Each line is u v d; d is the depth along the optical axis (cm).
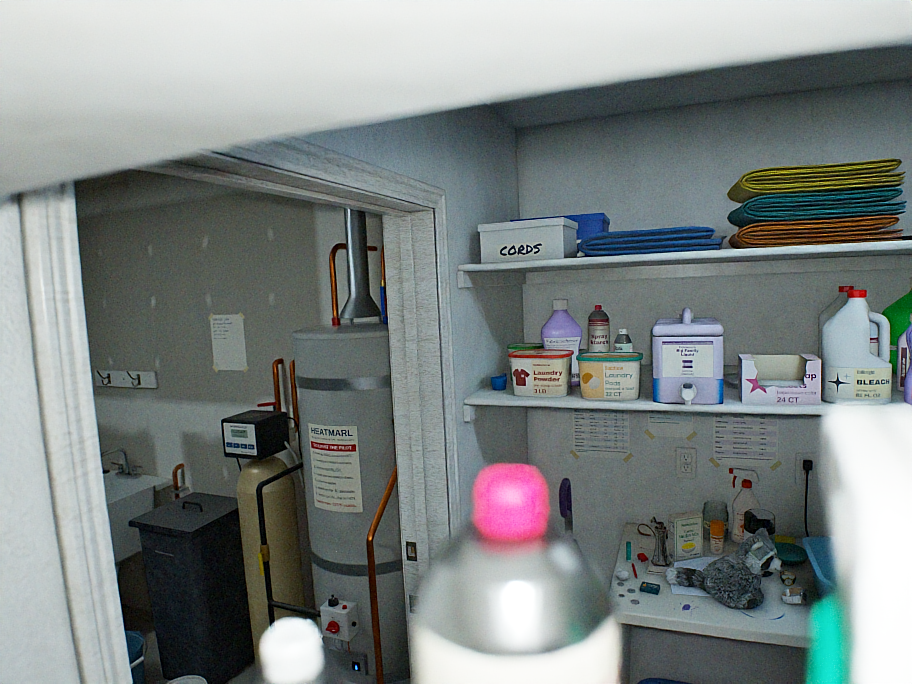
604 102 188.4
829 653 12.3
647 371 193.4
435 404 149.2
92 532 58.2
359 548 192.6
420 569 154.9
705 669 211.3
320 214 254.2
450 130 155.5
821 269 182.6
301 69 18.0
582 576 17.0
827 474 15.4
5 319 51.5
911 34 16.4
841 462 13.0
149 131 23.5
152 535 256.5
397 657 198.0
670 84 172.1
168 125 22.9
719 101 190.4
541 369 158.2
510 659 15.3
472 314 170.2
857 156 176.8
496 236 161.3
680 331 139.8
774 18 15.5
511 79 19.9
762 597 157.3
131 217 299.3
